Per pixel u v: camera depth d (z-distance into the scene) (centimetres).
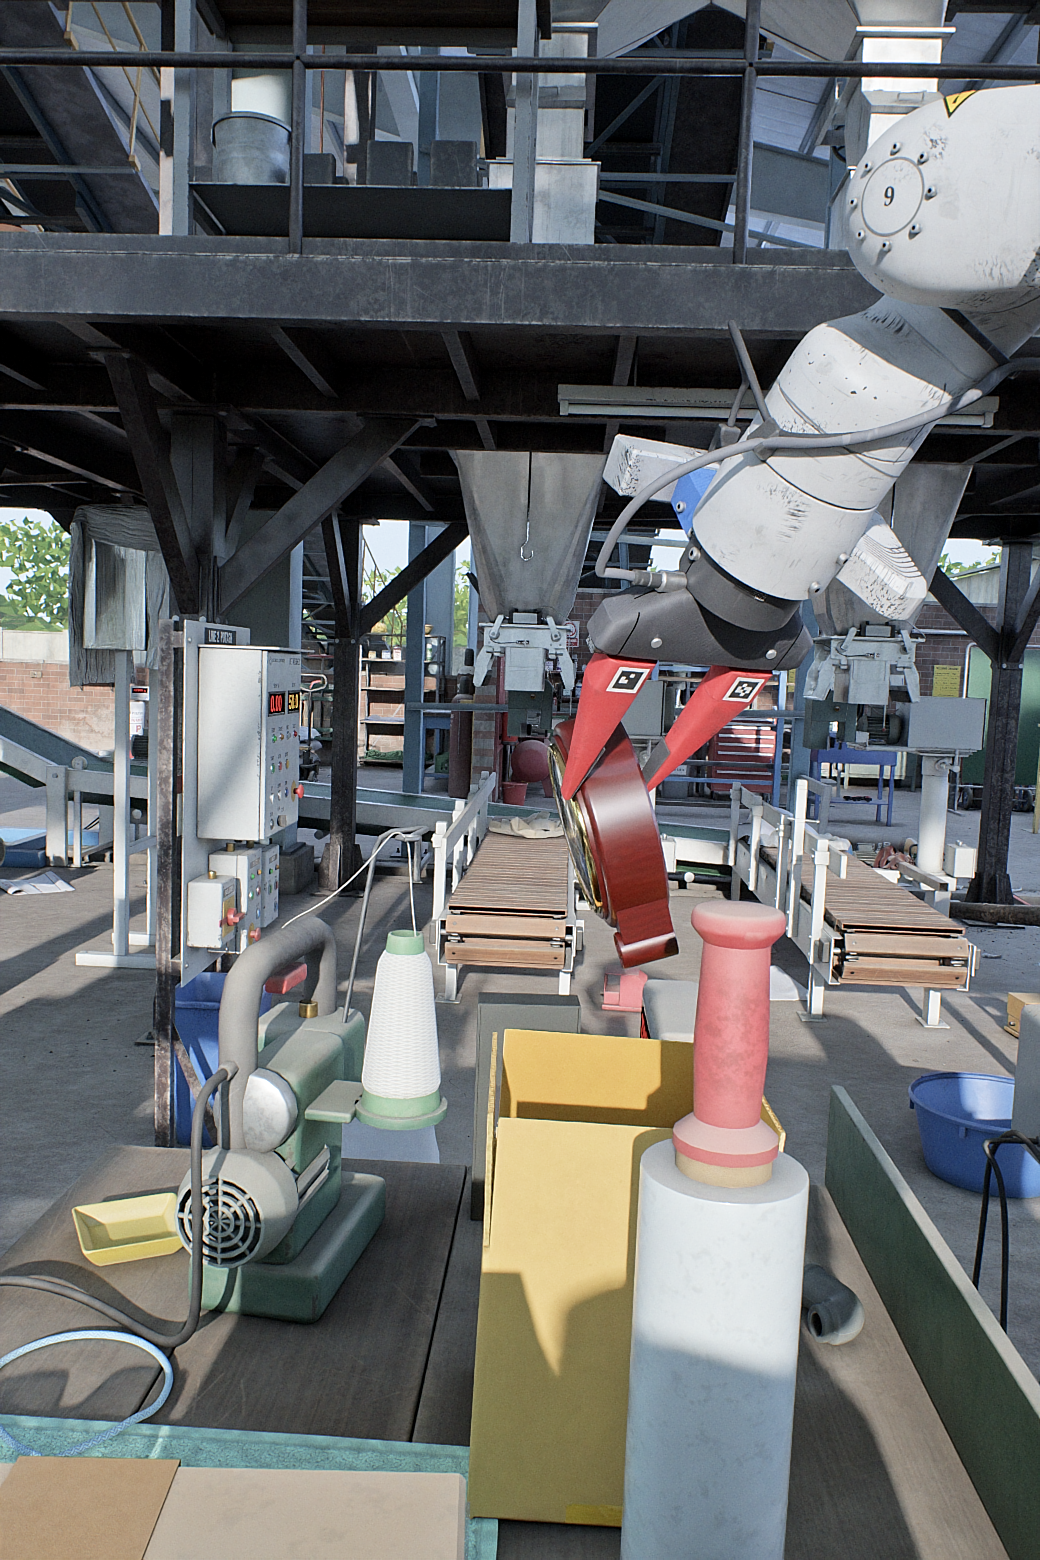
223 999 84.4
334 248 291.3
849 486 52.1
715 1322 51.3
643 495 53.0
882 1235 94.9
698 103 883.3
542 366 384.4
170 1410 77.2
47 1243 98.5
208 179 390.8
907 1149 347.1
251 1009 84.1
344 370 394.7
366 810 743.7
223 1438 74.0
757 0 279.7
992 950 614.8
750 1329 51.3
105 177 1013.9
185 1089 327.2
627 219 1062.3
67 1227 101.3
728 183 970.5
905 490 482.7
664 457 61.9
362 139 655.7
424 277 288.3
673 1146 56.6
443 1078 392.2
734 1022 52.1
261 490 666.2
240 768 310.7
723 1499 52.0
